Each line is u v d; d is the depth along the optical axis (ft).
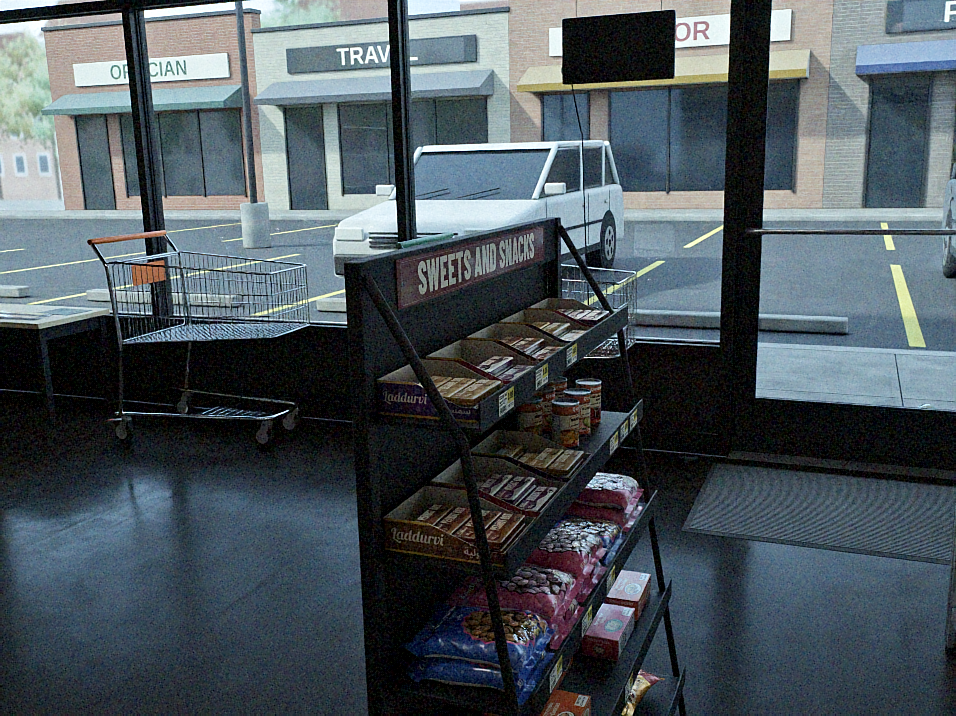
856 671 7.953
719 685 7.786
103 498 12.525
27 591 9.836
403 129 14.480
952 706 7.433
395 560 4.337
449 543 4.304
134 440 15.132
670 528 11.054
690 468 13.137
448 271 4.891
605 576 5.367
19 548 10.953
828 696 7.599
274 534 11.163
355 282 4.020
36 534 11.356
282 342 16.168
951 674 7.881
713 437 13.607
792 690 7.693
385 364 4.445
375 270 4.162
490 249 5.435
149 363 17.374
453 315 5.171
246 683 7.988
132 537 11.185
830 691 7.668
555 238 6.630
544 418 6.220
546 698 4.379
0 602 9.605
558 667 4.529
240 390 16.717
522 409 5.950
